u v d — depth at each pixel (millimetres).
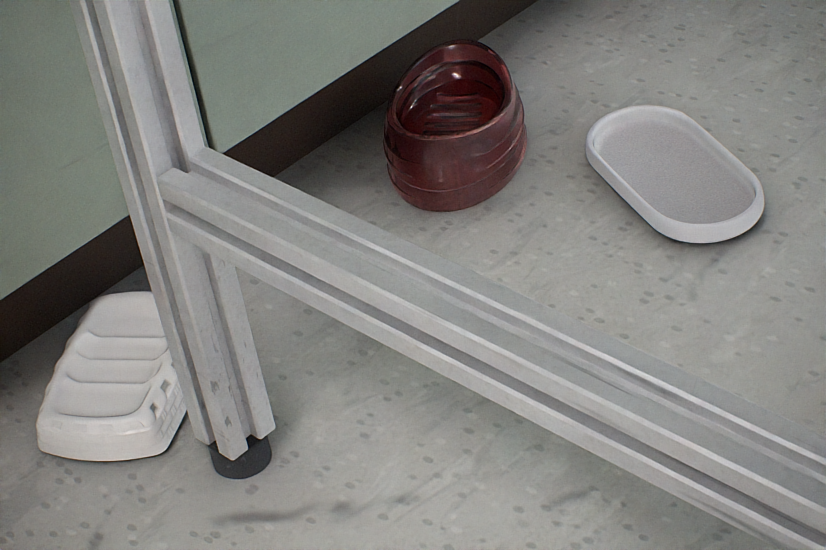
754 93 1249
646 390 712
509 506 963
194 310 926
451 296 778
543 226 1159
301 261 811
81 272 1148
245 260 850
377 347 1085
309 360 1085
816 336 1036
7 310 1113
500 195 1193
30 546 988
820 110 1221
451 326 751
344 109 1276
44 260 1016
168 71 854
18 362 1123
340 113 1274
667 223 1113
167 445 1033
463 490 978
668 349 1046
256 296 1143
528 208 1177
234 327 953
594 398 703
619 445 710
